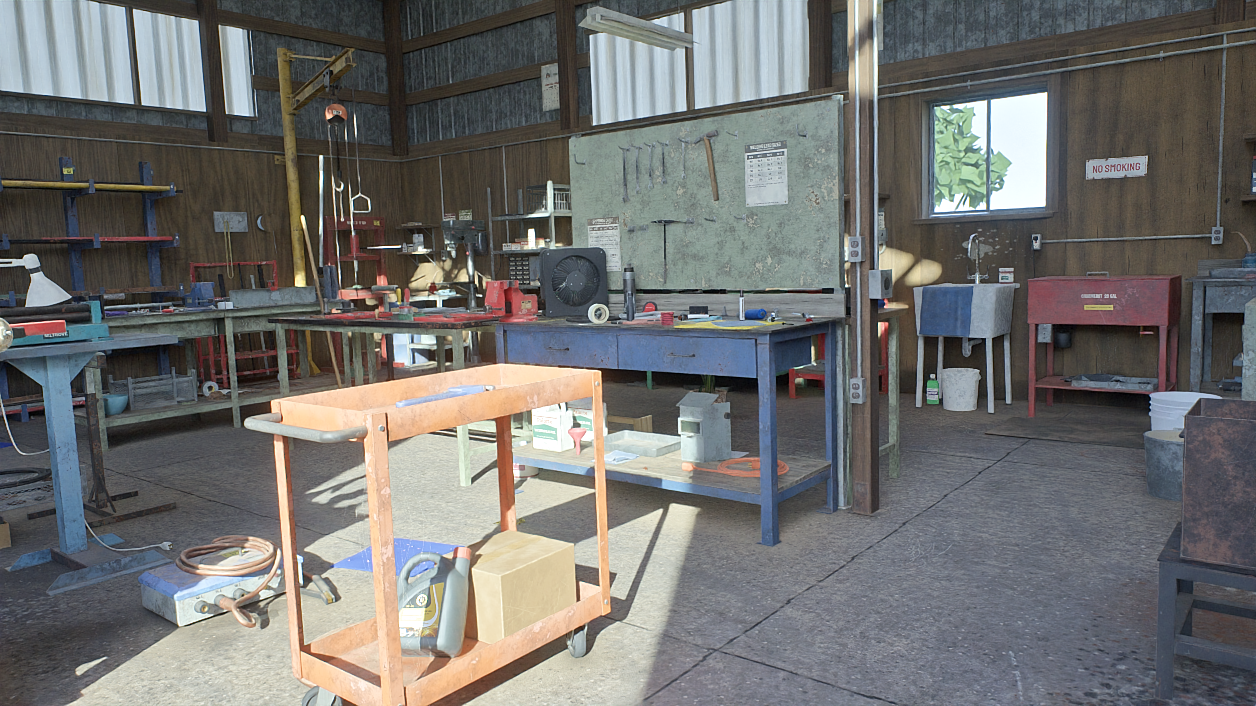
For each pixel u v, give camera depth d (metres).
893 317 4.341
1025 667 2.409
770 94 7.609
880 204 6.905
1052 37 6.159
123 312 6.053
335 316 5.203
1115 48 5.797
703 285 4.255
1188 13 5.655
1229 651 2.123
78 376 7.942
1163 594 2.194
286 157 9.231
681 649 2.596
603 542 2.518
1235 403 2.330
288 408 2.113
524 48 9.349
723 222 4.147
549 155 9.033
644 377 8.419
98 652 2.723
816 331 3.699
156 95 8.549
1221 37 5.438
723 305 4.170
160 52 8.562
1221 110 5.462
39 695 2.457
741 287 4.124
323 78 7.970
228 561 3.115
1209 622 2.646
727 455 4.027
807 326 3.634
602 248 4.624
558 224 9.057
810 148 3.831
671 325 3.698
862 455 3.818
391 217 10.492
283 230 9.426
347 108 10.188
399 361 10.225
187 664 2.617
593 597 2.503
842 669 2.436
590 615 2.495
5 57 7.576
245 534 3.883
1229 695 2.222
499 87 9.643
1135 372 5.927
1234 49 5.404
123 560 3.452
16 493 4.744
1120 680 2.319
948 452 4.931
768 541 3.476
